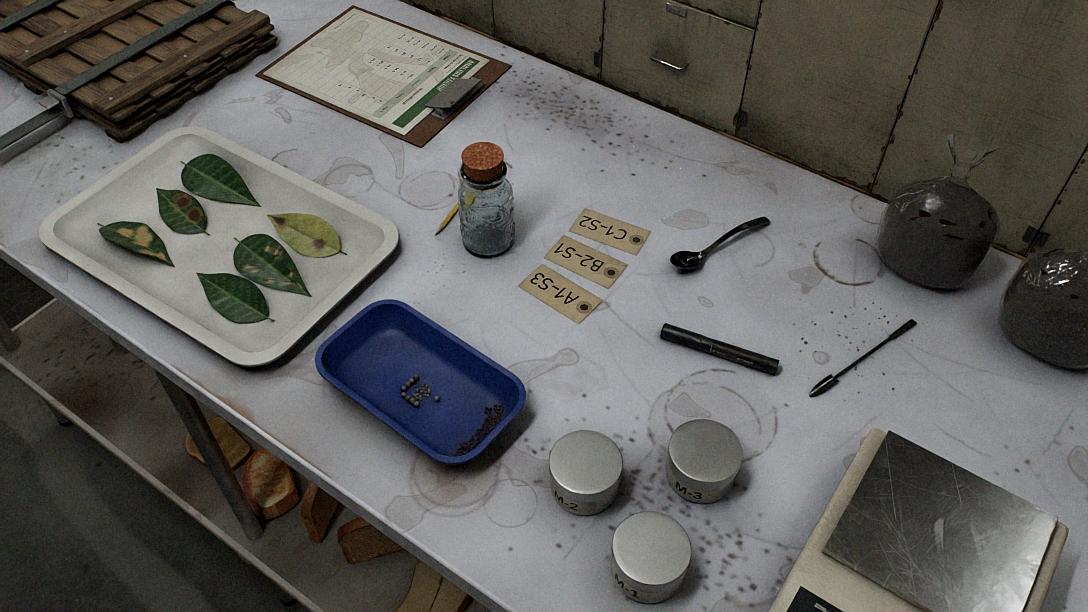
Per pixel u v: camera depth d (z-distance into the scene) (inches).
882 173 92.12
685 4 93.59
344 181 48.81
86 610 69.77
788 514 35.97
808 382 40.11
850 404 39.34
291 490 62.17
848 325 42.19
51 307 75.16
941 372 40.42
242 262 44.62
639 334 41.91
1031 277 39.04
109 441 66.74
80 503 75.69
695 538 35.33
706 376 40.35
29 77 53.66
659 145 50.61
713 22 92.69
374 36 57.35
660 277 44.19
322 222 45.61
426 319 40.72
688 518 35.88
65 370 70.96
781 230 46.24
